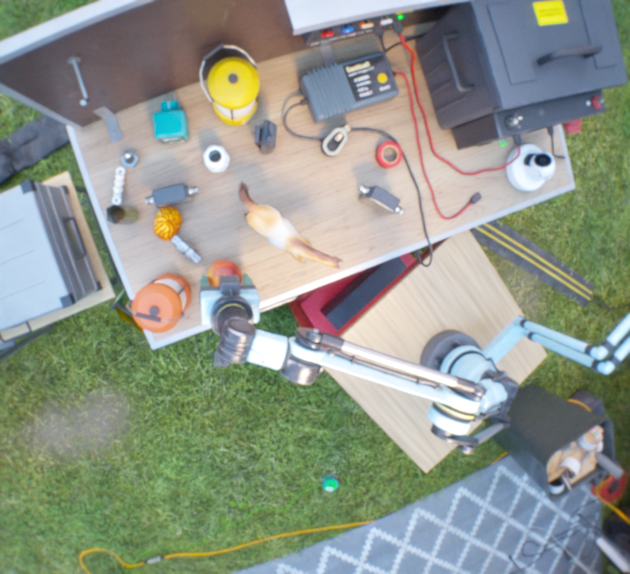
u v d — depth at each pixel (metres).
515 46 0.549
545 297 1.784
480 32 0.540
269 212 0.641
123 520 1.591
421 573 1.960
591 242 1.788
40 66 0.404
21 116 1.243
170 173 0.715
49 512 1.512
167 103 0.648
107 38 0.416
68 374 1.444
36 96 0.469
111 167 0.692
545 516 2.074
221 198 0.740
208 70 0.654
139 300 0.598
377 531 1.839
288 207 0.766
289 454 1.674
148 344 1.486
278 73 0.718
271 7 0.500
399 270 1.351
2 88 0.405
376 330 0.902
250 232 0.761
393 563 1.906
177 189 0.652
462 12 0.561
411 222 0.816
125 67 0.513
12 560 1.526
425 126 0.784
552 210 1.712
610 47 0.580
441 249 0.898
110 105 0.627
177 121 0.644
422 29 0.750
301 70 0.724
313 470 1.710
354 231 0.797
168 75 0.607
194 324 0.771
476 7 0.530
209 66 0.637
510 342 0.874
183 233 0.738
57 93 0.492
